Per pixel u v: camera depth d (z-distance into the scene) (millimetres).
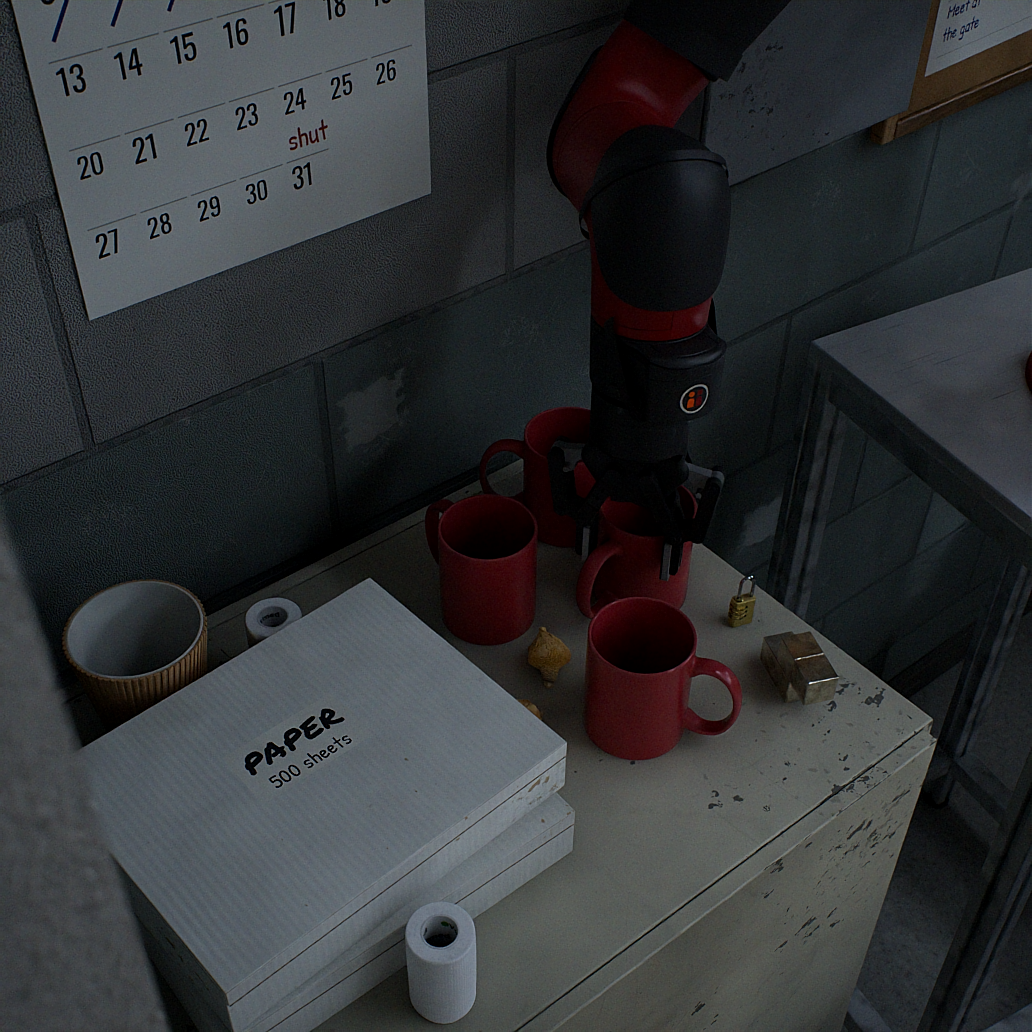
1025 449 1315
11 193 885
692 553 1218
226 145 961
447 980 852
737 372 1540
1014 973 2069
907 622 2274
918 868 2203
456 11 1028
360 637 1004
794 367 1611
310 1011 870
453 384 1251
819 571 1956
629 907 953
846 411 1437
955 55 1448
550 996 903
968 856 2221
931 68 1434
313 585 1187
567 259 1257
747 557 1795
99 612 1027
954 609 2378
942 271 1708
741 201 1374
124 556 1113
